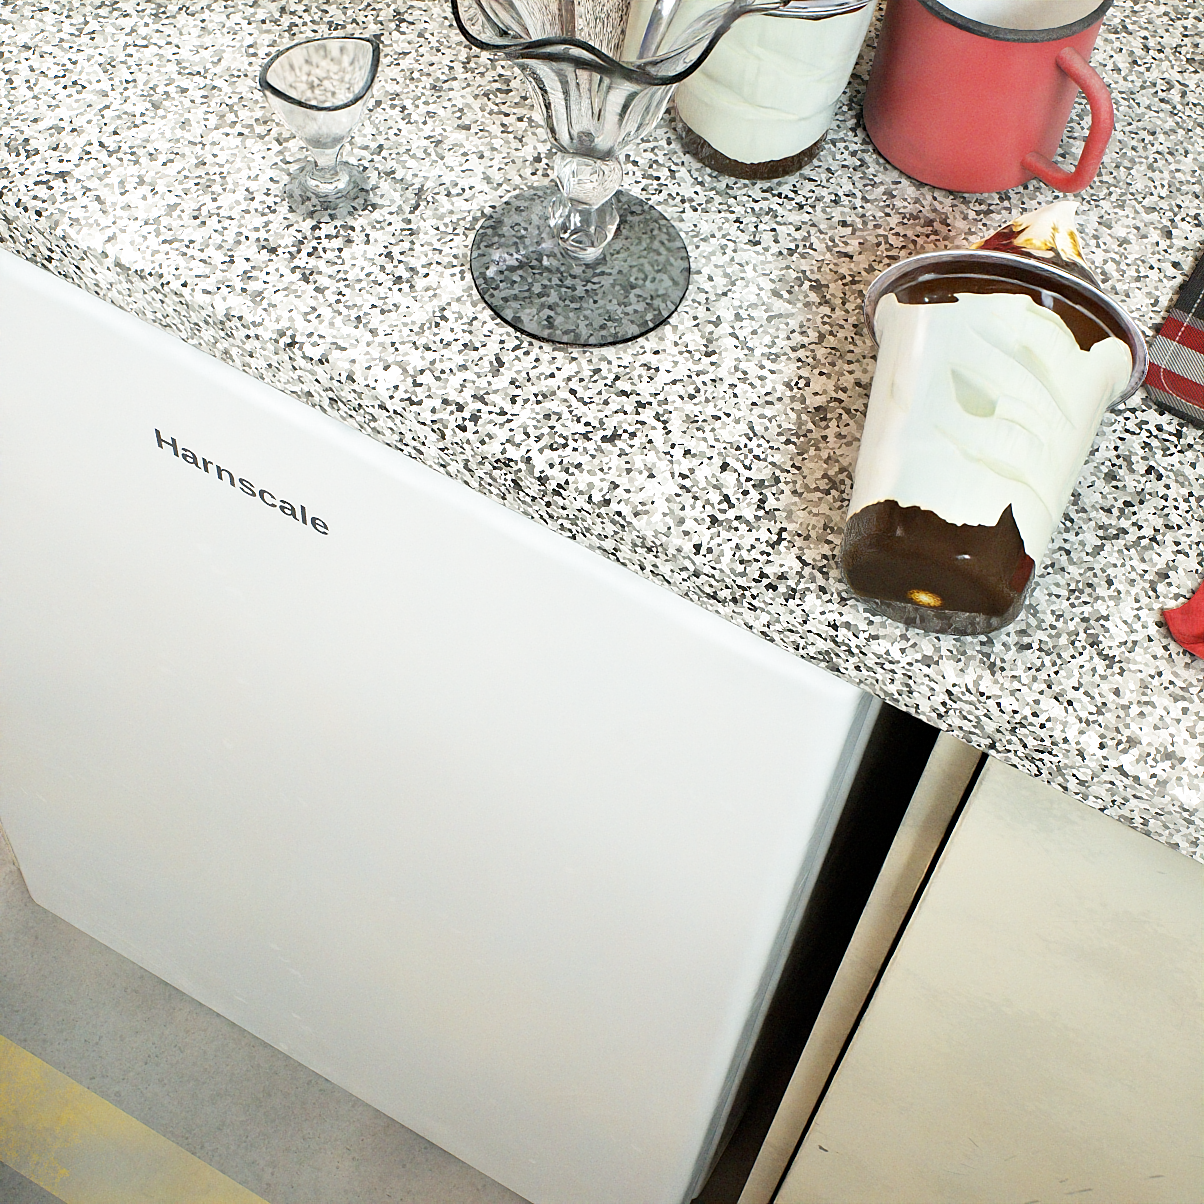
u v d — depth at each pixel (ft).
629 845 2.925
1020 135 2.452
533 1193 4.512
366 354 2.330
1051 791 2.314
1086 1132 2.915
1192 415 2.350
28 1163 4.708
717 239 2.470
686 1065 3.450
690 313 2.399
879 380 2.132
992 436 2.024
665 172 2.529
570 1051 3.700
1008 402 2.035
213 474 2.744
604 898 3.111
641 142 2.556
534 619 2.578
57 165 2.463
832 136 2.586
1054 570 2.225
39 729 3.920
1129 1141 2.865
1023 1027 2.777
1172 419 2.359
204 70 2.574
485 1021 3.823
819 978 5.107
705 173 2.532
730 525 2.229
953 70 2.377
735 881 2.832
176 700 3.431
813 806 2.594
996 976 2.709
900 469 2.040
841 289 2.438
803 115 2.418
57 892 4.725
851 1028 3.233
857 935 2.979
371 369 2.318
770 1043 4.308
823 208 2.512
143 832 4.056
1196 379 2.382
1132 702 2.135
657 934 3.107
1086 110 2.646
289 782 3.439
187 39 2.604
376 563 2.689
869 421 2.120
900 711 3.117
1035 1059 2.829
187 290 2.370
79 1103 4.796
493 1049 3.920
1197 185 2.582
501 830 3.124
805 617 2.194
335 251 2.416
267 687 3.187
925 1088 3.092
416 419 2.309
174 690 3.402
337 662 2.983
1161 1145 2.823
